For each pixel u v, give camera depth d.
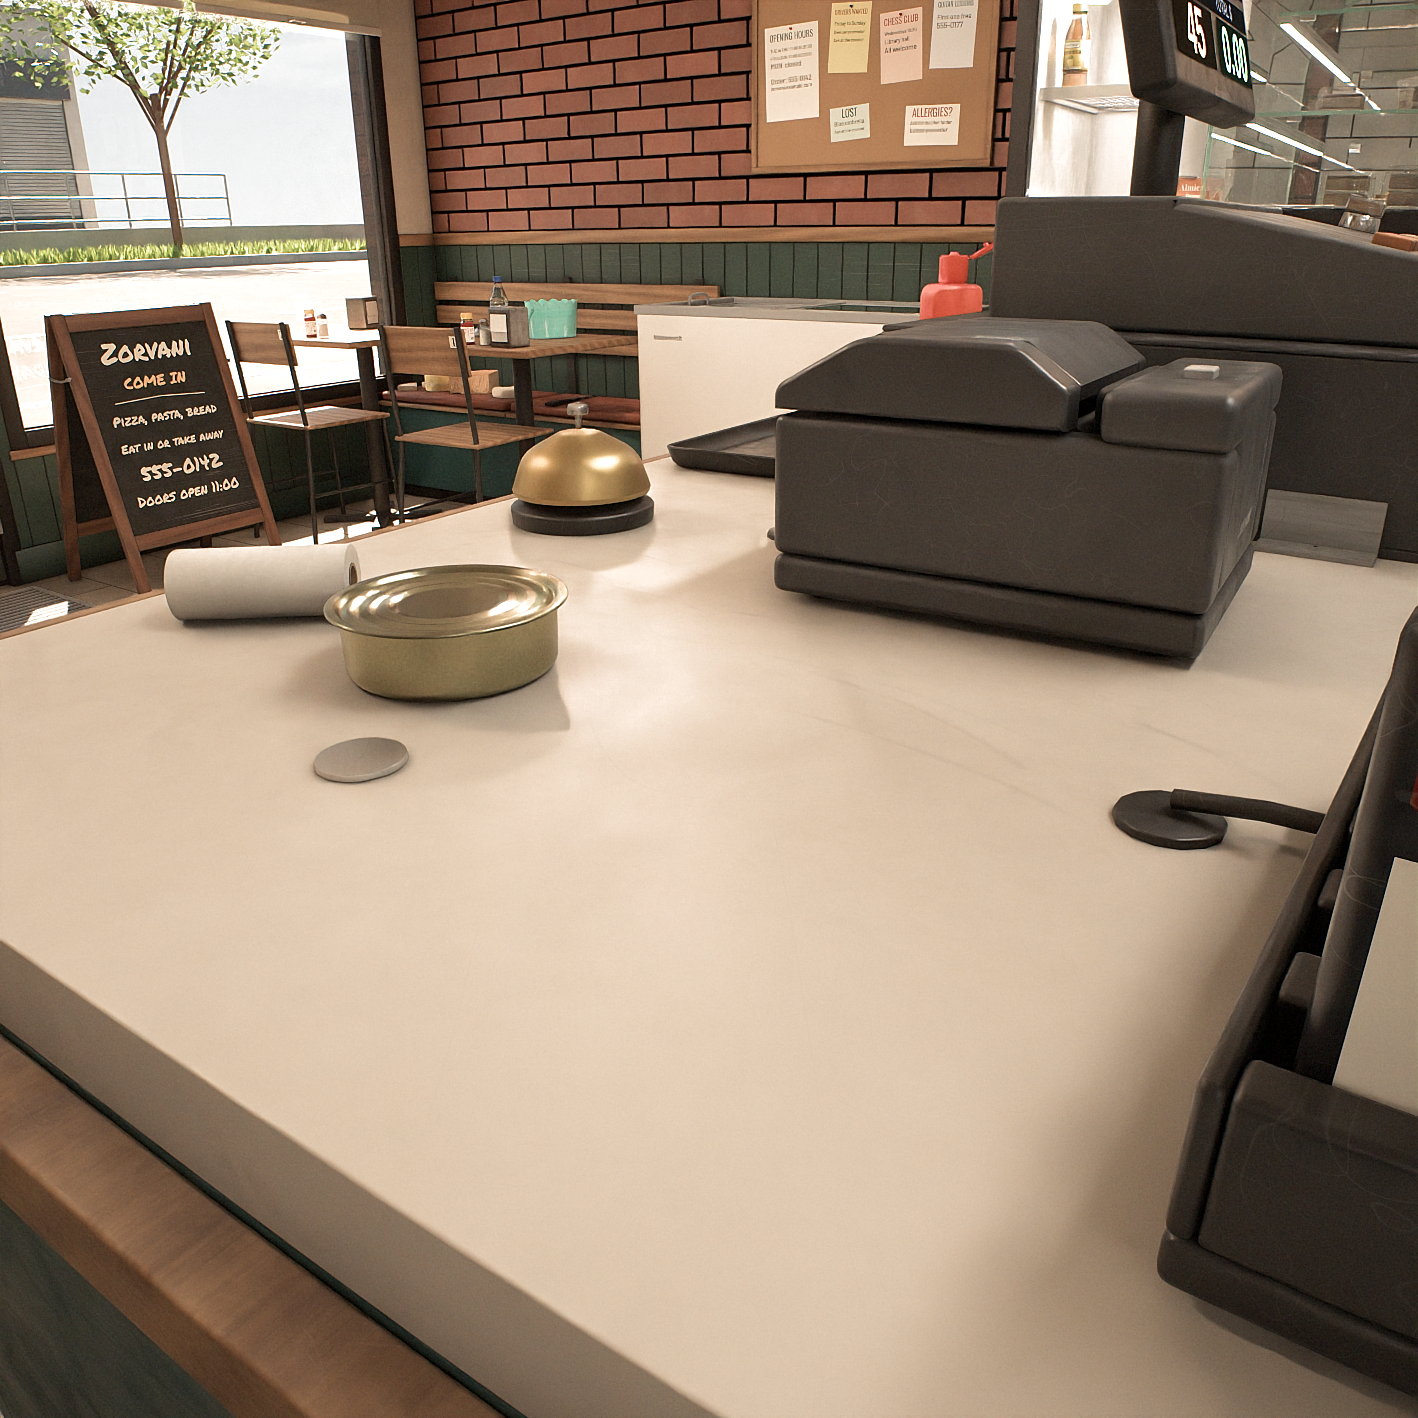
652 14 4.041
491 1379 0.202
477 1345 0.200
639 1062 0.235
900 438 0.468
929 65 3.547
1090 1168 0.207
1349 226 0.811
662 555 0.602
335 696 0.424
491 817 0.335
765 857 0.312
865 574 0.499
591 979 0.262
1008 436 0.446
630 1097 0.226
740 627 0.492
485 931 0.280
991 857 0.311
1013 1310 0.179
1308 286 0.597
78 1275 0.347
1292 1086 0.161
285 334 3.907
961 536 0.469
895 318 3.255
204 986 0.260
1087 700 0.414
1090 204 0.645
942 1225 0.195
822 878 0.302
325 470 4.586
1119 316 0.657
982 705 0.410
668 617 0.506
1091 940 0.274
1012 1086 0.227
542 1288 0.184
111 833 0.327
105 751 0.380
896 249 3.831
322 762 0.365
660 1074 0.232
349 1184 0.207
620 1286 0.184
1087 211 0.647
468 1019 0.249
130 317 3.587
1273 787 0.348
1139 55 0.643
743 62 3.911
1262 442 0.482
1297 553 0.593
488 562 0.593
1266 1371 0.167
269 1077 0.231
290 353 3.940
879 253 3.870
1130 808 0.329
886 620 0.500
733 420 3.682
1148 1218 0.196
